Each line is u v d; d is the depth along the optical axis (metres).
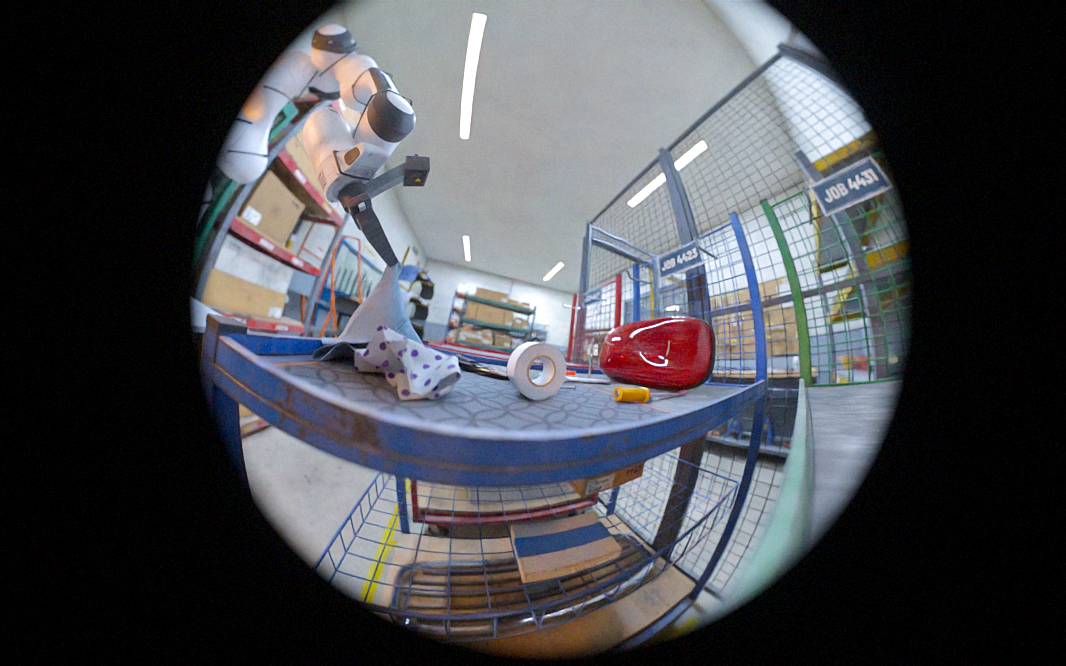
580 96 1.121
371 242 0.224
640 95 1.005
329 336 1.448
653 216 2.413
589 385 0.426
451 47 0.666
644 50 0.648
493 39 0.663
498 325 3.347
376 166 0.203
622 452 0.113
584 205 2.474
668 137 1.299
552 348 0.265
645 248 3.223
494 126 1.450
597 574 0.246
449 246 4.060
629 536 0.389
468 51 0.711
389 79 0.174
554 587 0.188
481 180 2.178
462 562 0.225
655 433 0.127
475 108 1.246
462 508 0.501
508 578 0.206
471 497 0.556
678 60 0.634
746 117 0.785
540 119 1.374
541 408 0.202
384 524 0.325
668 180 0.890
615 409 0.220
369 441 0.060
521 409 0.188
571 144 1.612
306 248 0.952
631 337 0.557
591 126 1.388
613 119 1.278
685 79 0.751
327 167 0.138
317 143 0.115
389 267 0.255
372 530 0.262
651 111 1.113
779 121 0.625
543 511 0.609
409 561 0.173
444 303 4.733
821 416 0.069
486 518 0.503
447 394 0.183
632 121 1.254
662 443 0.128
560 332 5.889
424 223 3.179
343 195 0.176
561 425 0.156
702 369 0.360
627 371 0.540
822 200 0.182
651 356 0.497
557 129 1.464
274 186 0.308
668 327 0.501
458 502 0.530
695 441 0.479
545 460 0.093
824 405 0.086
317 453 0.445
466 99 1.111
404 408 0.115
